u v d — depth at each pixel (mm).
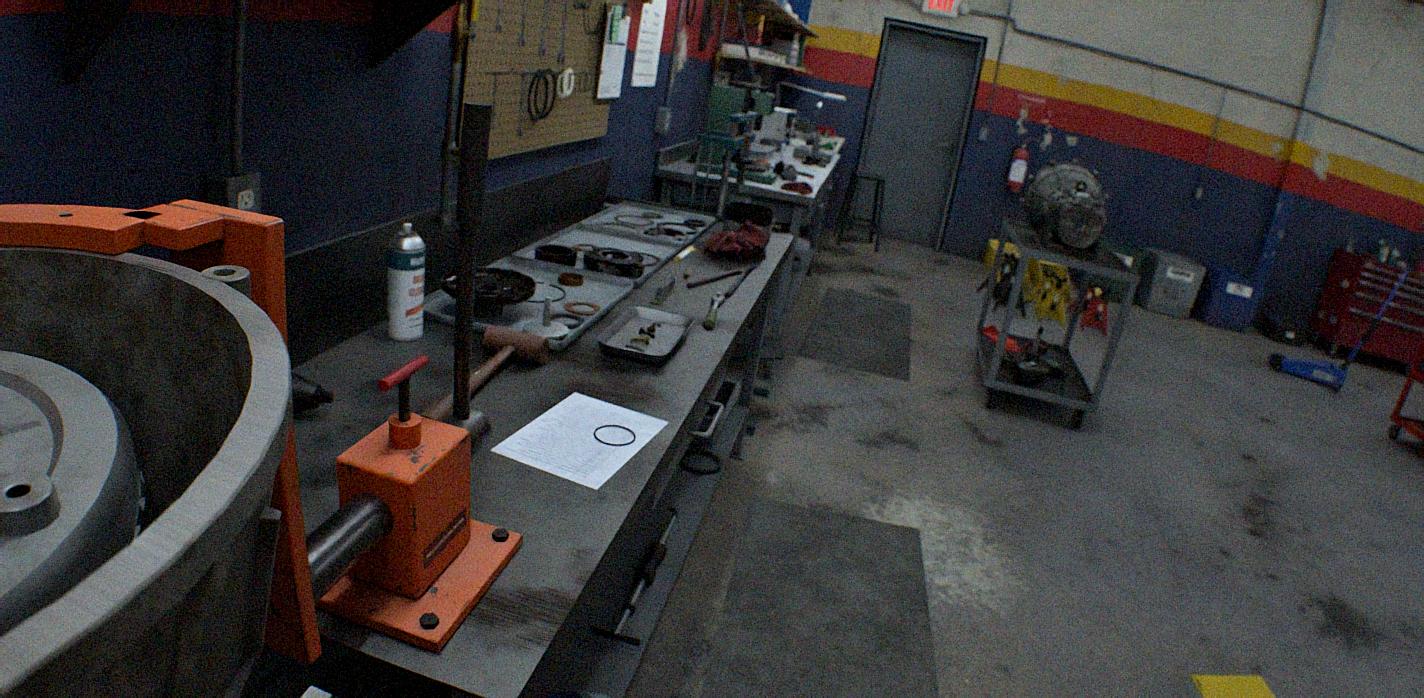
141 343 381
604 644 1587
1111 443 3576
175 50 863
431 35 1473
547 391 1238
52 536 216
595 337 1493
